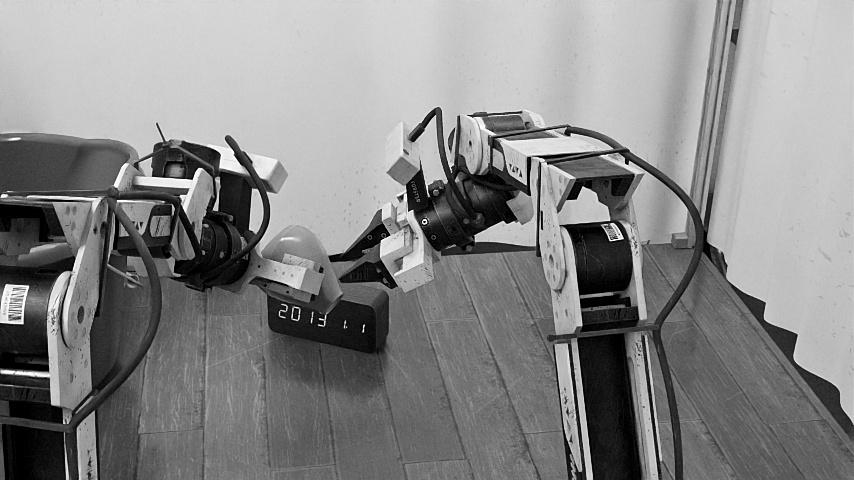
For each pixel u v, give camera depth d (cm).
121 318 139.3
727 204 170.8
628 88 164.7
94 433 80.7
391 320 154.5
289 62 155.5
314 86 157.9
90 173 144.9
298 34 154.1
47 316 74.1
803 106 142.5
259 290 160.8
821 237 140.0
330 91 159.1
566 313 91.9
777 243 151.5
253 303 157.7
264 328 152.1
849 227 135.3
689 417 136.6
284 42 154.1
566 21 159.5
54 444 81.9
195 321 153.2
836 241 137.3
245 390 139.6
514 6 158.2
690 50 165.2
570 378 90.9
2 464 79.9
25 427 81.8
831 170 142.0
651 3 159.3
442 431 133.2
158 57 153.6
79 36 150.1
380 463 127.9
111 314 134.3
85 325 77.7
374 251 119.1
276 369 143.7
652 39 161.7
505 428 134.0
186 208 98.4
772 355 148.9
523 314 156.6
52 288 74.7
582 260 90.3
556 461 128.8
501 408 137.4
